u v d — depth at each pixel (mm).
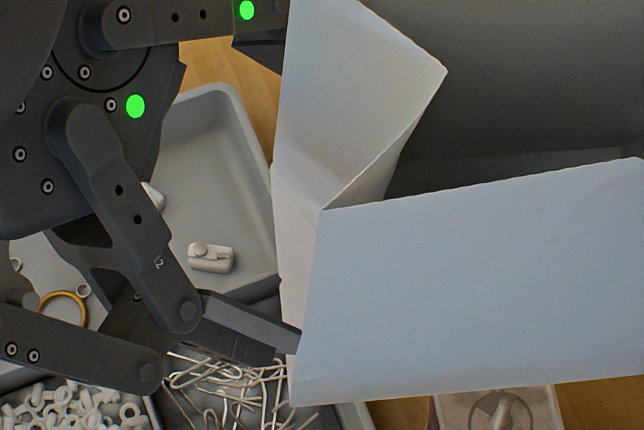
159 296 393
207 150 789
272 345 425
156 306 393
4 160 360
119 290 409
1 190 360
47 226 373
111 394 734
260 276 734
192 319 401
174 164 787
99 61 378
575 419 732
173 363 744
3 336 361
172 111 768
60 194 372
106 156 370
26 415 735
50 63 368
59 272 768
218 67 810
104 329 402
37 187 367
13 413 731
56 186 371
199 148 790
